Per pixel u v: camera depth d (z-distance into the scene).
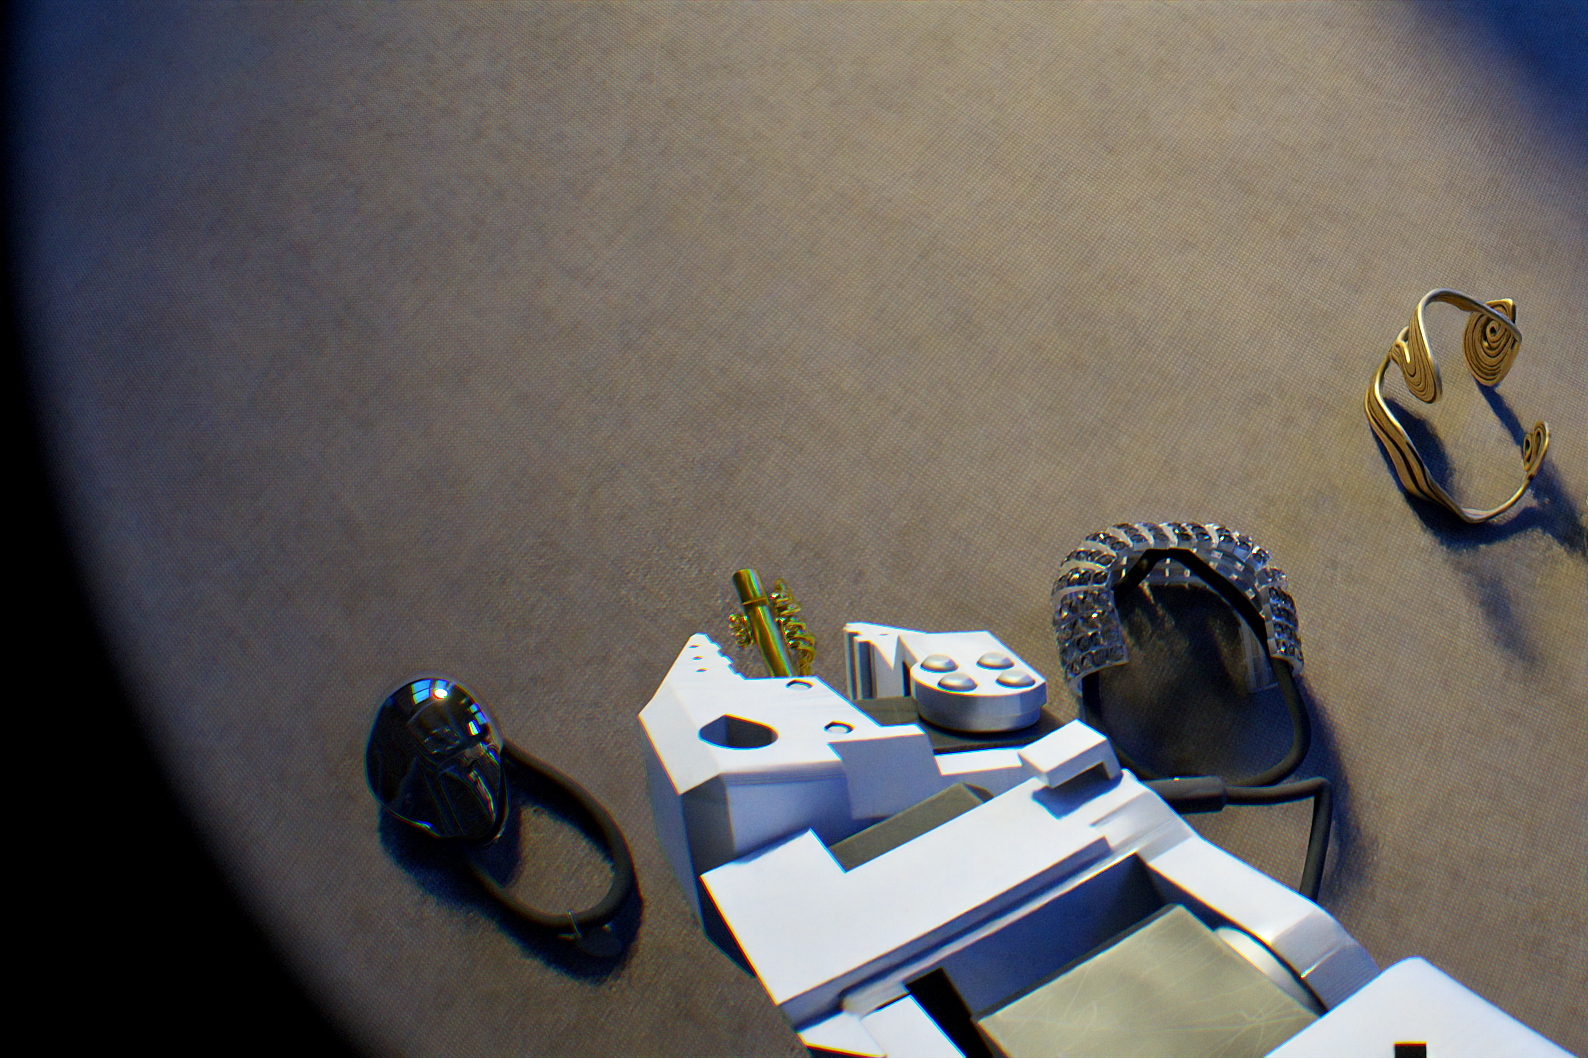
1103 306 0.386
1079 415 0.357
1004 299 0.374
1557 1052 0.098
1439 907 0.290
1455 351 0.426
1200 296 0.403
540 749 0.224
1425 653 0.344
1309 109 0.480
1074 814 0.141
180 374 0.223
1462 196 0.478
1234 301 0.407
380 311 0.275
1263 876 0.130
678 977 0.203
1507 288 0.454
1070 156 0.422
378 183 0.299
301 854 0.167
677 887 0.219
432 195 0.307
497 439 0.272
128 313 0.221
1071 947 0.128
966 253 0.380
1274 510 0.360
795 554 0.293
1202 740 0.303
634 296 0.321
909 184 0.388
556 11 0.372
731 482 0.298
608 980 0.193
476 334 0.288
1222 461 0.365
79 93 0.245
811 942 0.116
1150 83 0.458
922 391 0.342
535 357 0.293
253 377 0.239
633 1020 0.189
